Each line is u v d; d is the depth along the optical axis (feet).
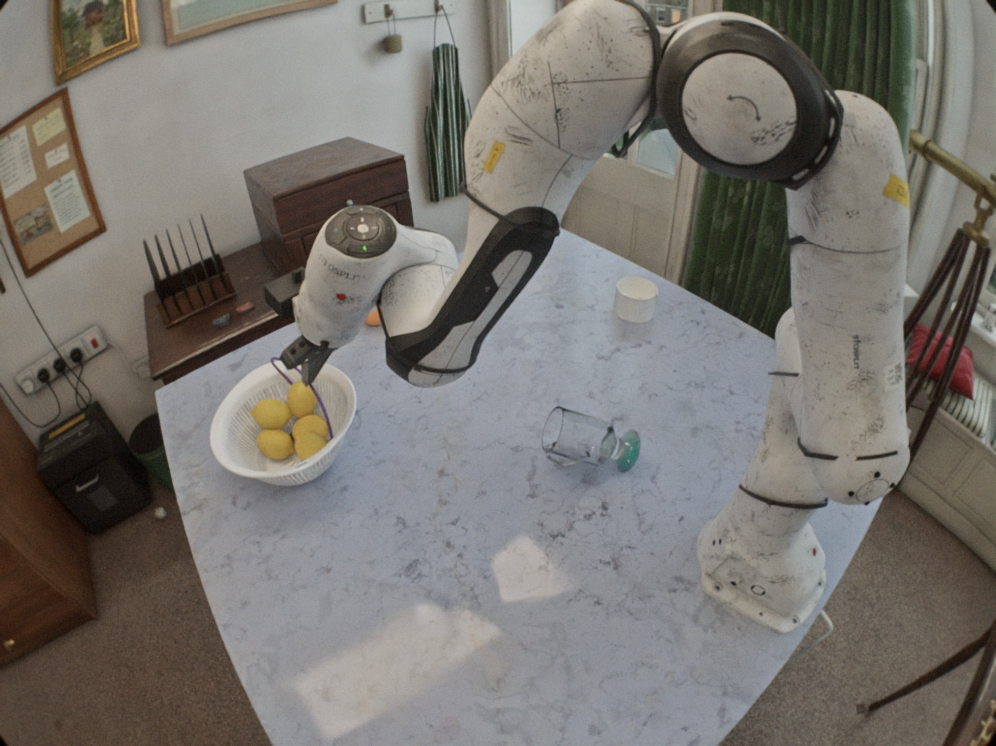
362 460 2.677
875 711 2.948
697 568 2.082
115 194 4.003
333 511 2.418
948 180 3.872
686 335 3.420
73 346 4.323
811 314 1.141
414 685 1.740
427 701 1.687
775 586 1.743
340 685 1.724
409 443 2.764
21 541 3.085
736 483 2.429
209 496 2.473
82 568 4.252
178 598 4.377
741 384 3.008
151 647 3.858
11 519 3.061
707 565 2.016
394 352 1.598
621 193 6.727
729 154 0.790
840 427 1.131
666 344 3.349
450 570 2.162
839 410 1.134
